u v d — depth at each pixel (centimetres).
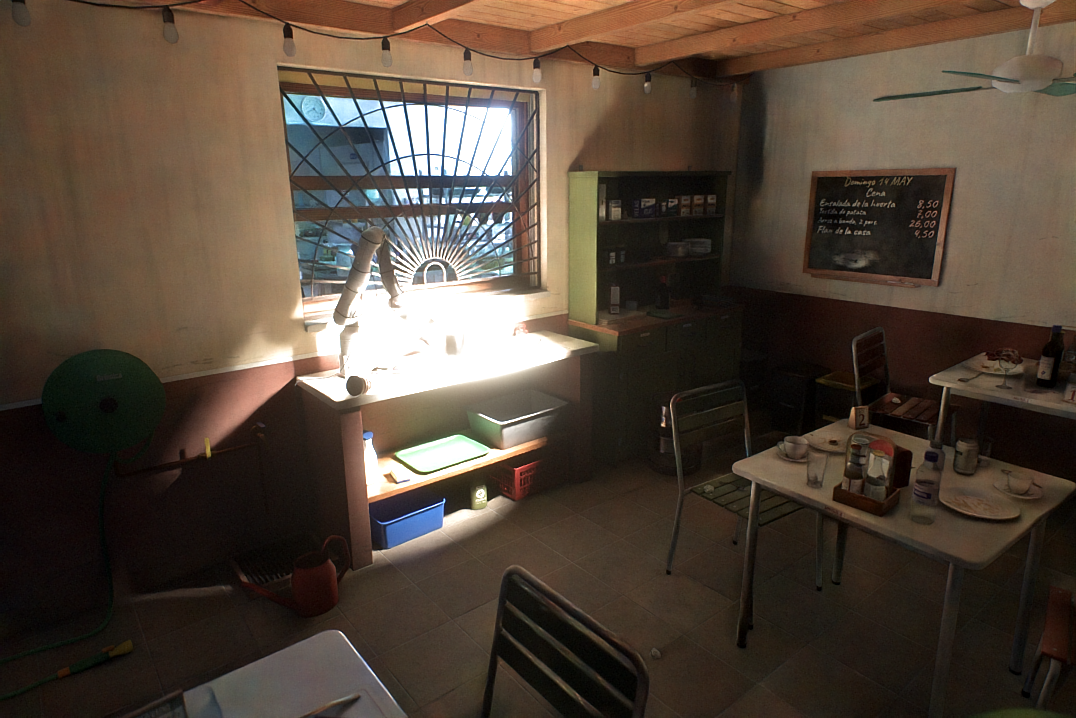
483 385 390.7
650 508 360.9
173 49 263.5
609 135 415.5
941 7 281.4
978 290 391.0
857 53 384.5
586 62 385.6
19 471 258.5
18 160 240.9
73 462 268.9
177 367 286.0
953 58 382.0
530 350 362.4
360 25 300.9
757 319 509.5
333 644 148.1
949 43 382.4
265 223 297.1
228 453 306.1
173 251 276.6
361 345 336.9
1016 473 216.3
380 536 322.8
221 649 256.7
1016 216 370.9
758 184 490.0
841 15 309.5
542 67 374.1
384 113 327.8
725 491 281.9
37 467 261.8
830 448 248.9
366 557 308.7
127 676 243.9
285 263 305.9
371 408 347.5
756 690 233.1
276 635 263.9
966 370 349.9
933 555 191.6
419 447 358.8
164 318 279.3
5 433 253.5
